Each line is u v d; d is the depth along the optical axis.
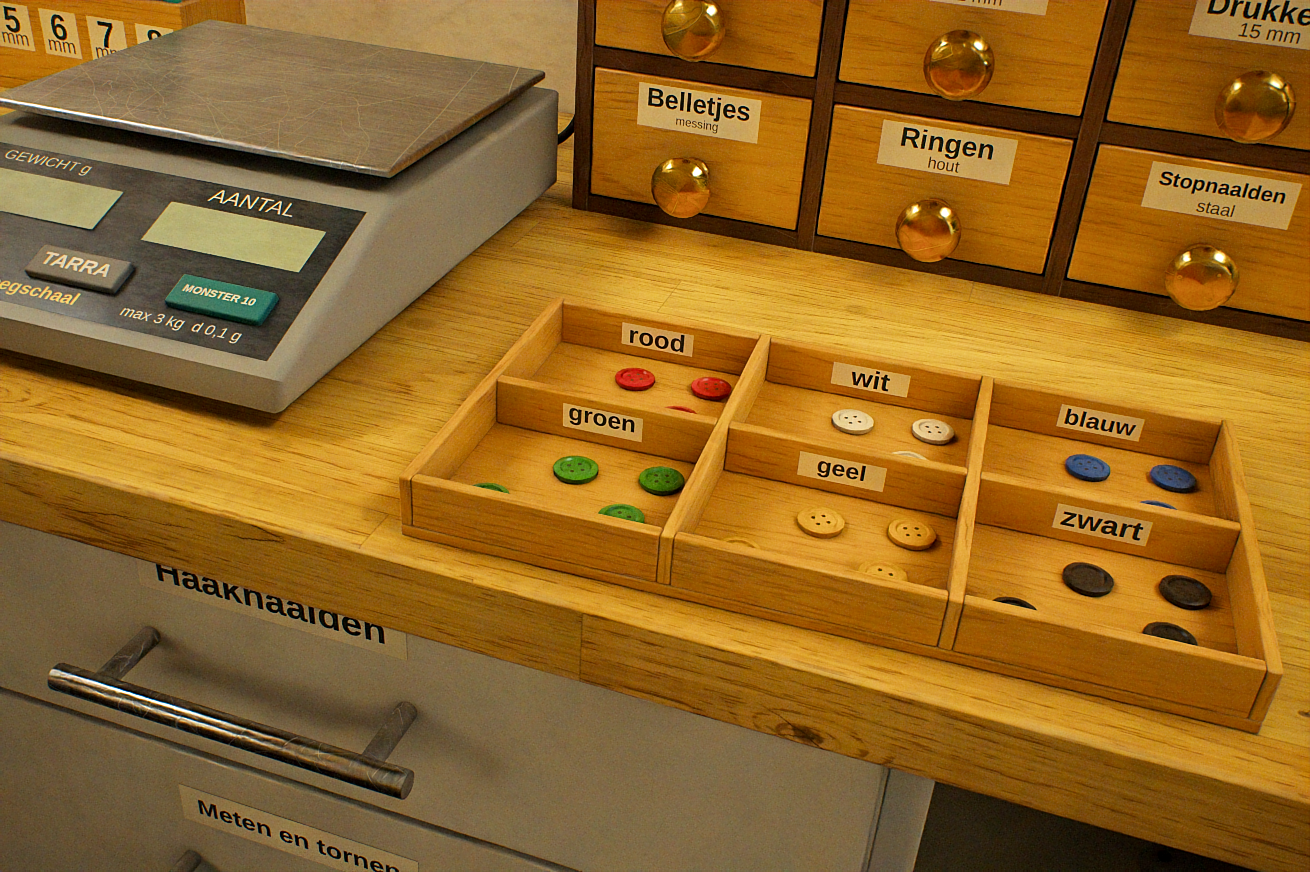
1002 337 0.643
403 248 0.589
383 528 0.474
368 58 0.723
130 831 0.658
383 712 0.549
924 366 0.555
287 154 0.587
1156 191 0.646
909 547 0.473
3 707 0.641
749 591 0.437
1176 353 0.639
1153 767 0.397
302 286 0.543
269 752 0.516
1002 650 0.419
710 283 0.678
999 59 0.640
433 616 0.467
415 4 0.918
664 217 0.742
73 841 0.681
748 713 0.440
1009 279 0.694
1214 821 0.399
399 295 0.596
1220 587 0.465
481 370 0.582
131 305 0.543
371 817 0.587
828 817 0.494
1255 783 0.389
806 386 0.574
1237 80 0.585
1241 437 0.570
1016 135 0.655
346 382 0.566
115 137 0.626
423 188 0.597
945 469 0.484
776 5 0.662
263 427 0.529
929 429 0.545
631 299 0.656
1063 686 0.419
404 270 0.595
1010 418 0.553
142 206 0.582
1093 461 0.531
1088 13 0.617
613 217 0.750
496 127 0.673
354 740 0.564
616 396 0.559
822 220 0.711
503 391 0.525
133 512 0.493
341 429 0.532
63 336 0.538
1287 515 0.518
